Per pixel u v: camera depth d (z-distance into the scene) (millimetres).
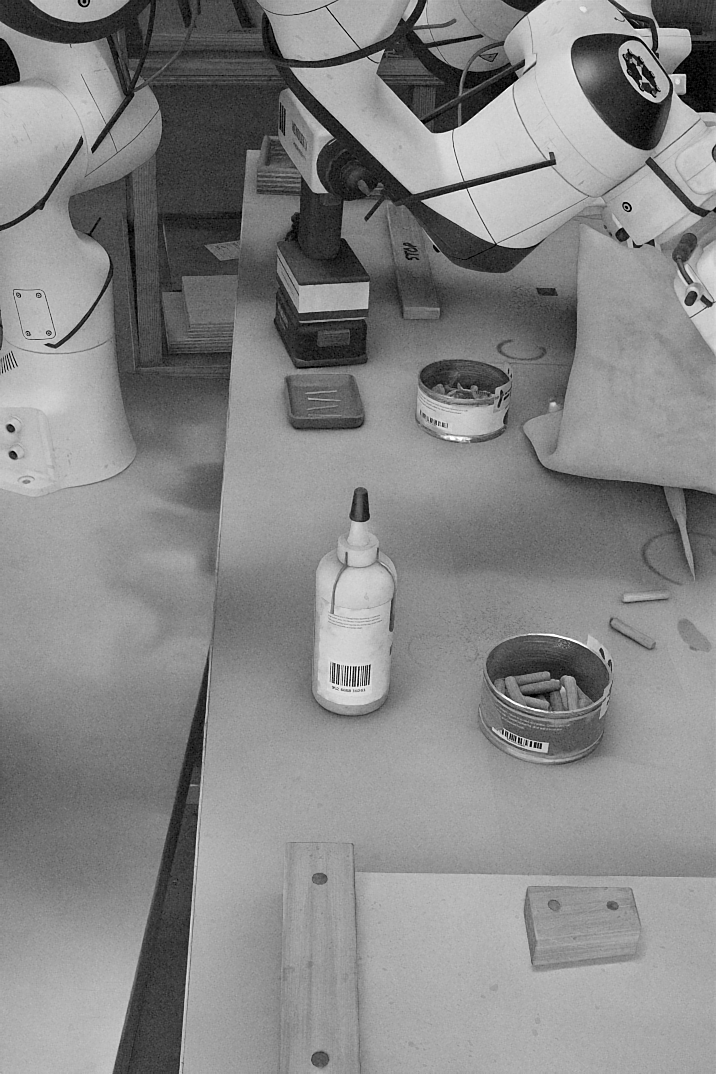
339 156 1284
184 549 1381
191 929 831
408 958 797
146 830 1064
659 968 799
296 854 826
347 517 1215
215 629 1074
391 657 997
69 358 1411
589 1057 747
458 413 1317
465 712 1006
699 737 995
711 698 1031
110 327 1436
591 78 918
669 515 1241
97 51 1298
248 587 1122
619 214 1049
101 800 1089
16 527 1401
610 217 1243
